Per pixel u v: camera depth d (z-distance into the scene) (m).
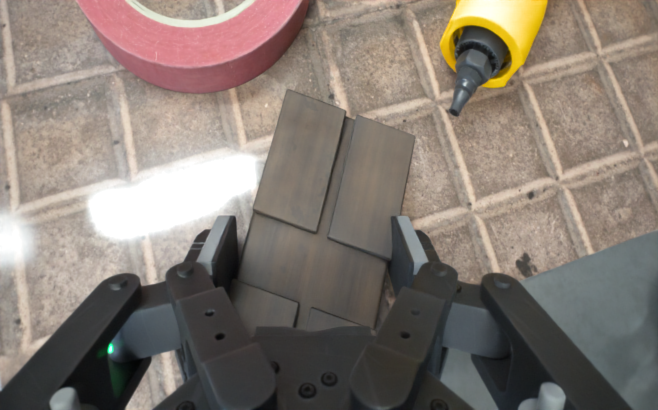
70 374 0.092
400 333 0.098
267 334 0.108
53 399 0.086
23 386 0.089
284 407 0.086
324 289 0.166
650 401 0.186
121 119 0.190
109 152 0.186
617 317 0.194
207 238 0.150
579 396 0.089
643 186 0.209
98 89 0.192
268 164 0.172
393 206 0.173
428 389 0.092
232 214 0.186
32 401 0.086
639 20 0.232
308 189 0.171
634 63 0.226
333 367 0.097
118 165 0.185
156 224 0.181
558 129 0.212
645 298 0.197
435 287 0.124
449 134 0.205
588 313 0.193
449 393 0.091
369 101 0.205
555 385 0.092
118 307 0.113
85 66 0.194
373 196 0.173
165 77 0.186
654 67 0.226
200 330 0.097
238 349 0.092
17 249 0.173
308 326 0.159
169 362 0.169
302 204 0.169
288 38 0.200
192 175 0.188
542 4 0.182
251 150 0.193
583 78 0.220
